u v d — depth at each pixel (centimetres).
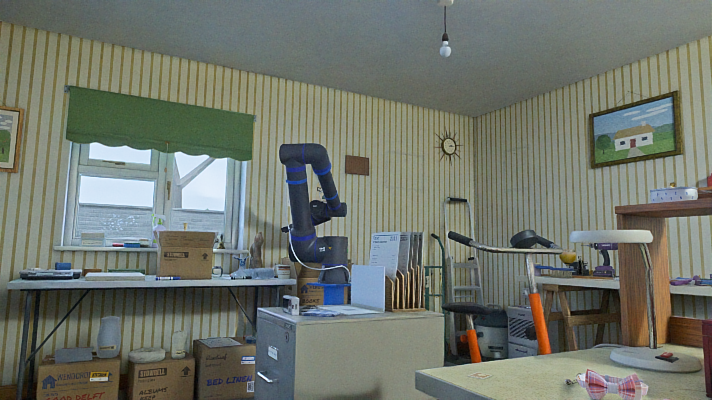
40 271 265.2
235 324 358.2
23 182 302.6
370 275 183.7
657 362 79.2
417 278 184.2
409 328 168.5
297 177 271.8
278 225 382.0
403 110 453.1
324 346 152.2
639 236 73.9
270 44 331.8
